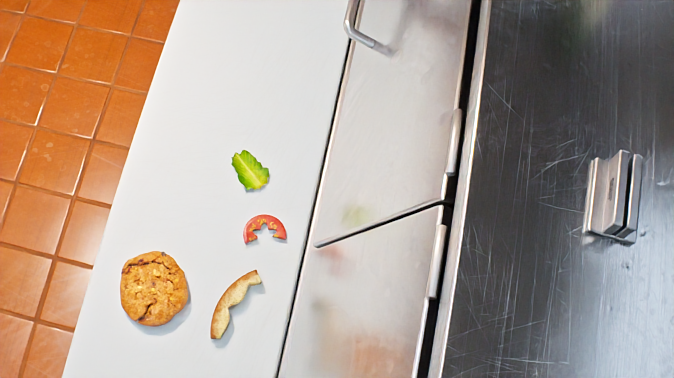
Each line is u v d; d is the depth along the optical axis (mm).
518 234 695
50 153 1982
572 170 725
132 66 2103
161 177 984
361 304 810
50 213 1923
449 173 761
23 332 1807
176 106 1023
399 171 843
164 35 2149
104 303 917
